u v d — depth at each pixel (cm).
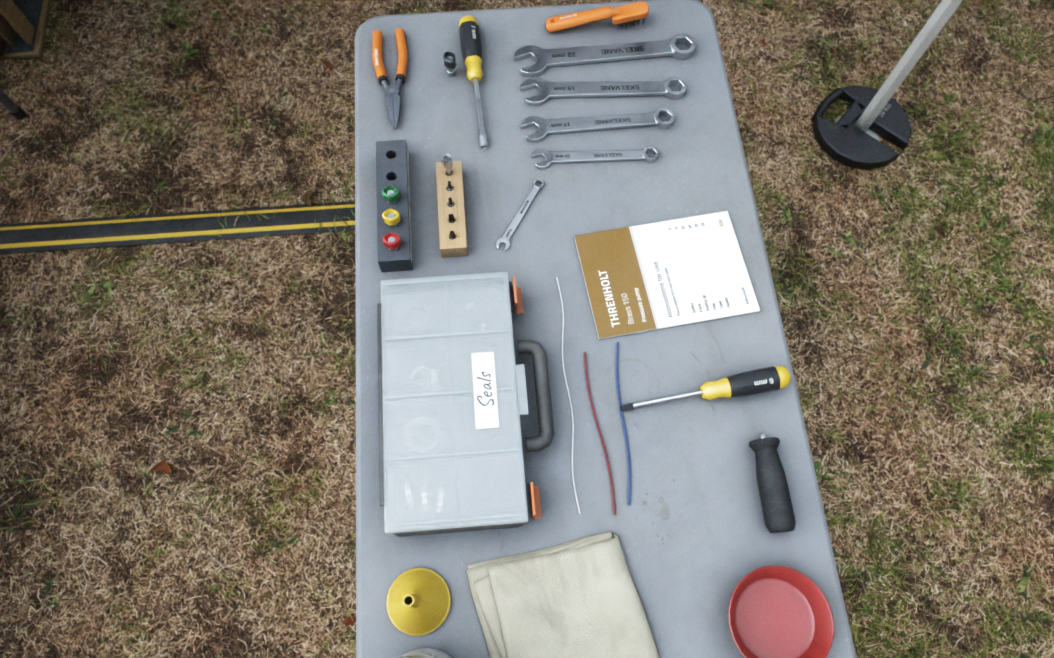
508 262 92.5
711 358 88.0
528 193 96.0
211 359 168.8
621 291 90.7
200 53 199.4
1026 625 148.2
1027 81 196.5
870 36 200.6
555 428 85.0
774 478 79.9
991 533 155.2
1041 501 157.7
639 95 101.1
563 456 83.9
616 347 88.3
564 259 92.7
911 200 183.8
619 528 81.0
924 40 158.0
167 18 202.4
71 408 164.7
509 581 78.3
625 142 98.9
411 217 94.8
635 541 80.6
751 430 84.9
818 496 82.3
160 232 178.7
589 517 81.5
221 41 201.1
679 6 107.2
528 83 101.3
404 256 89.4
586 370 87.2
